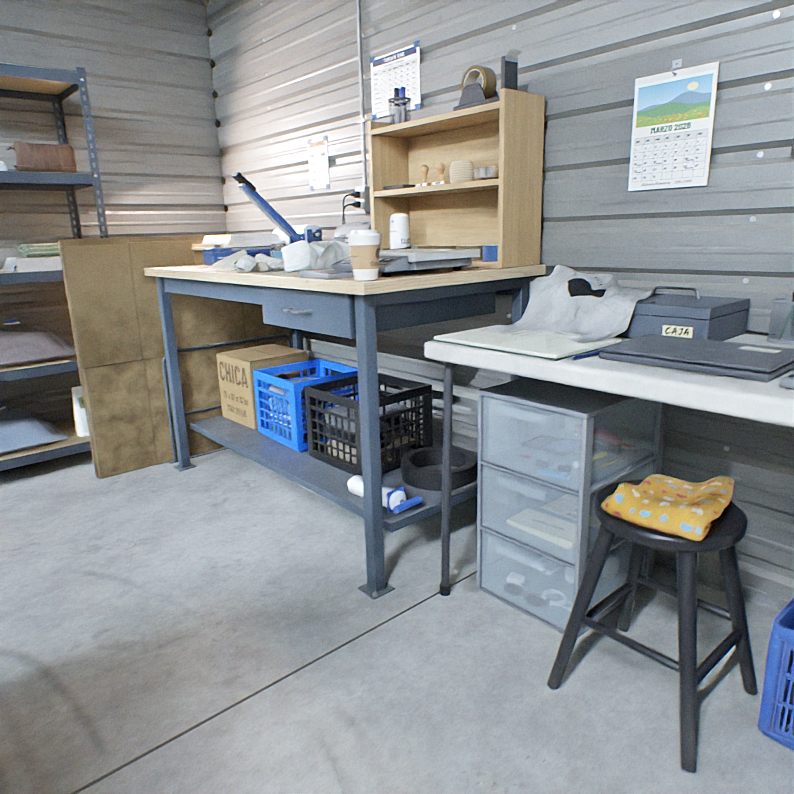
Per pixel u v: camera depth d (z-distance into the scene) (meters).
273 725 1.331
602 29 1.731
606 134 1.779
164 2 3.186
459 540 2.096
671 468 1.821
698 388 1.093
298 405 2.342
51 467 2.892
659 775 1.182
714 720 1.308
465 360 1.504
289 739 1.293
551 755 1.234
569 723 1.312
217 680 1.471
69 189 3.026
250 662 1.530
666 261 1.717
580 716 1.330
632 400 1.549
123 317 2.647
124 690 1.448
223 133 3.440
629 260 1.797
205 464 2.868
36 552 2.105
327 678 1.467
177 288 2.520
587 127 1.819
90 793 1.182
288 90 2.903
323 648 1.573
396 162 2.303
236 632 1.647
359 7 2.422
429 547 2.056
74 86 2.732
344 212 2.756
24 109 2.890
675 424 1.787
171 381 2.717
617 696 1.383
